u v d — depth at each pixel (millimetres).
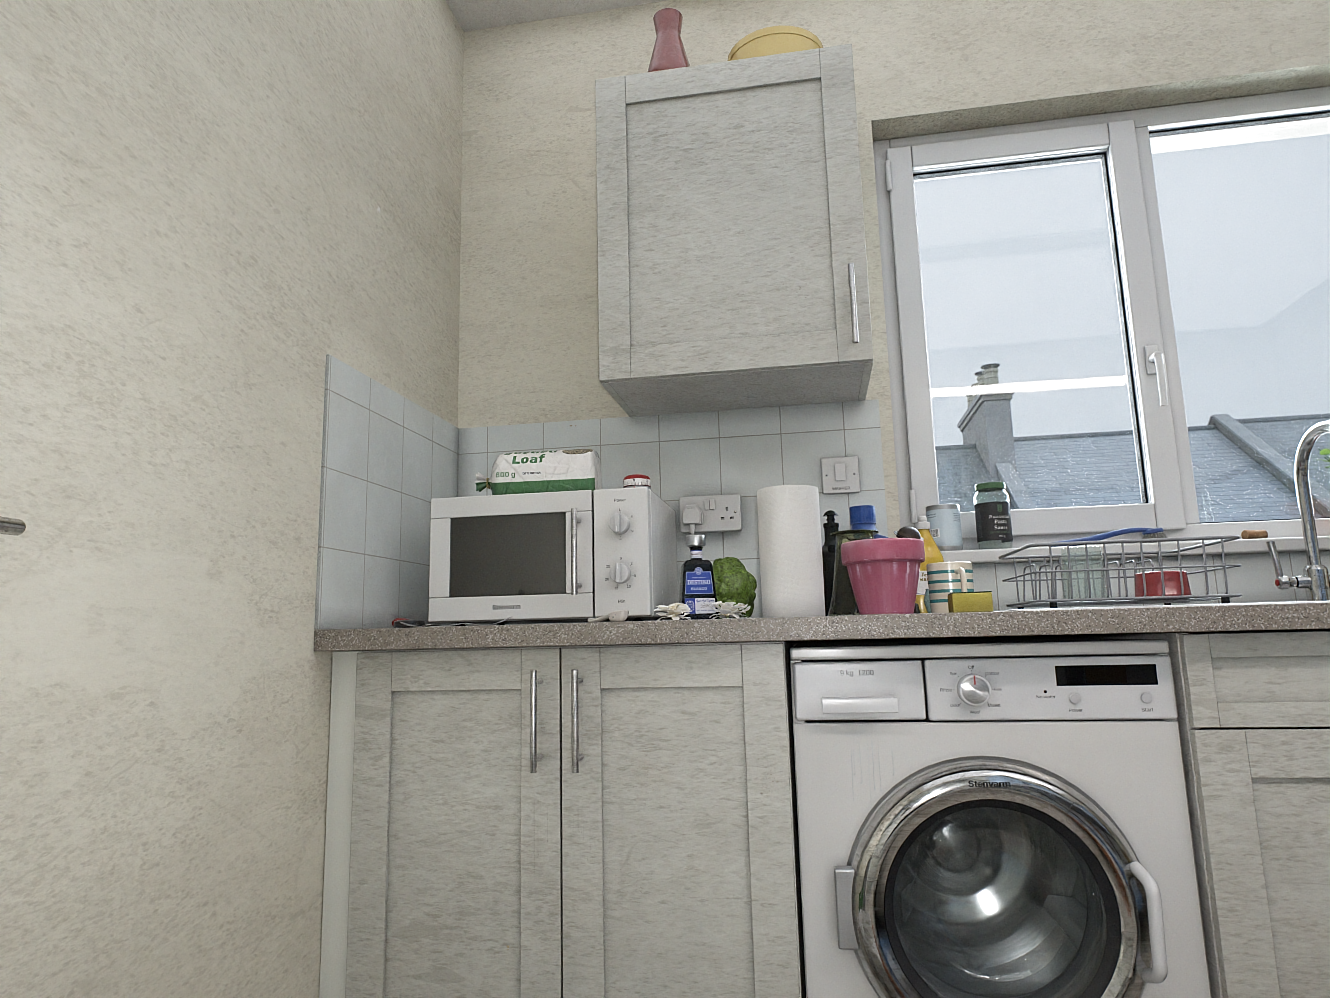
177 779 1201
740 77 1898
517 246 2290
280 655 1447
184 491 1245
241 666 1347
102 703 1082
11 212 993
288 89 1559
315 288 1611
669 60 2062
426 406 2059
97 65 1129
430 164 2156
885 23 2202
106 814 1079
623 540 1689
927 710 1407
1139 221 2074
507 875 1460
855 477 2012
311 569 1550
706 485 2085
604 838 1441
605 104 1948
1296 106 2072
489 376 2244
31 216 1019
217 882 1269
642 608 1660
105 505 1103
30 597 991
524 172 2322
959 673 1399
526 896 1441
